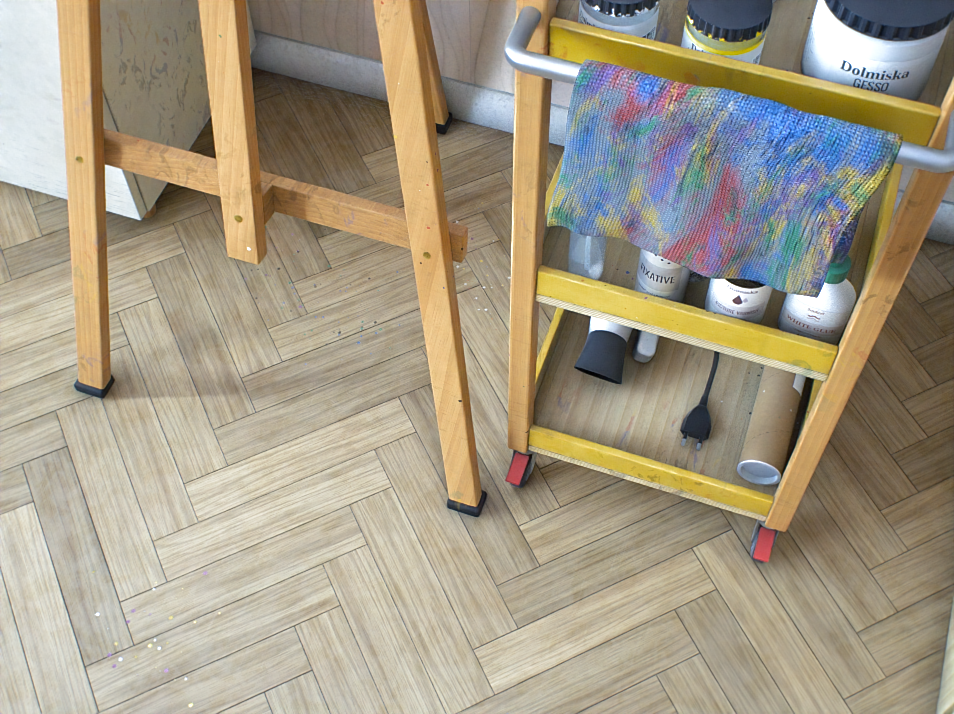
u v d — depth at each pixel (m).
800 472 1.332
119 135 1.347
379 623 1.466
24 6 1.426
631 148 0.927
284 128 1.907
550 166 1.861
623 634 1.456
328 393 1.642
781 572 1.498
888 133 0.849
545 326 1.700
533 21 0.921
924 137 0.906
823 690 1.418
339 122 1.913
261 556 1.514
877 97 0.896
